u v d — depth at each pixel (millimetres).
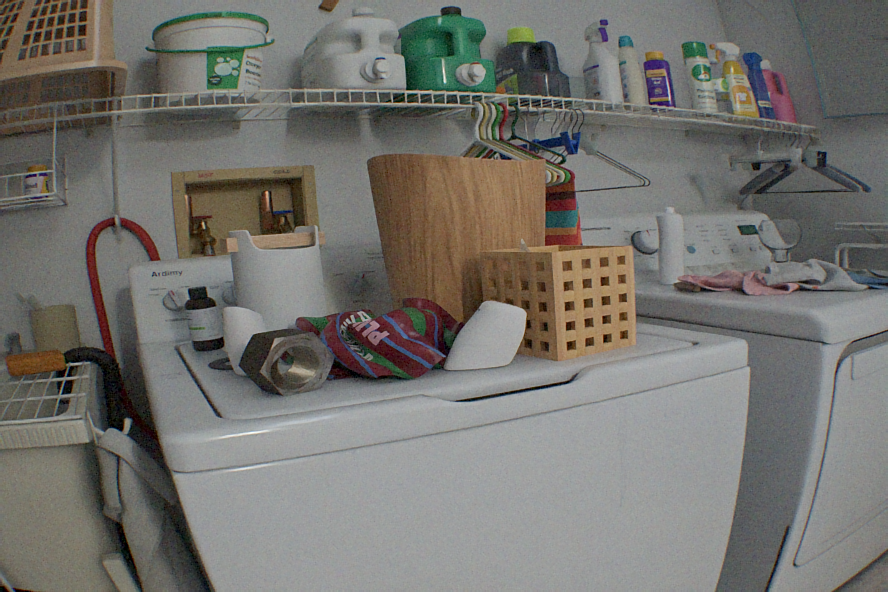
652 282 1430
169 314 1082
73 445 752
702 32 1885
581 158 1727
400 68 1188
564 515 738
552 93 1434
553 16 1648
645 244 1483
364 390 693
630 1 1754
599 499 757
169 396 689
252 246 884
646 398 766
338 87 1158
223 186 1443
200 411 627
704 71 1545
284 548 600
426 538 664
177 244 1332
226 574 576
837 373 946
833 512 1016
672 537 827
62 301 1244
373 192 974
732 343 825
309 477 604
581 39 1692
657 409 776
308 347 694
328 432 606
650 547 812
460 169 883
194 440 555
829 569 1096
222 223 1452
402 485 646
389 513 643
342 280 1218
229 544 576
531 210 938
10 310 1194
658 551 820
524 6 1608
